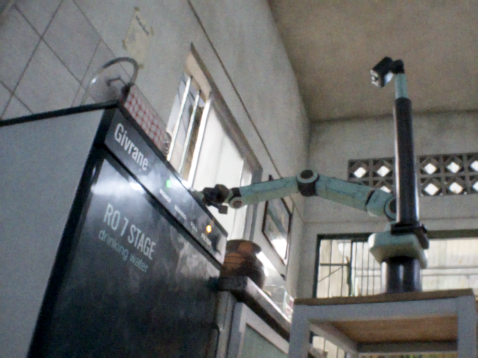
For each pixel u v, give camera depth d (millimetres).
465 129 3857
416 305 889
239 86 2666
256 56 2982
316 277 3708
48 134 647
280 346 1177
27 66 1159
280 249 3242
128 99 1479
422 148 3909
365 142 4130
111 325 587
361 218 3781
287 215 3448
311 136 4357
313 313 993
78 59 1357
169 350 720
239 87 2665
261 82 3051
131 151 654
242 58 2735
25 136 665
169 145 6739
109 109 626
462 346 804
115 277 603
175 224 764
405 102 1243
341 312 962
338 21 3349
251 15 2932
